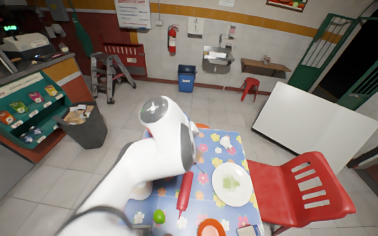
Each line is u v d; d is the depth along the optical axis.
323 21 1.756
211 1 1.842
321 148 1.365
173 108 0.258
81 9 1.939
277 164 1.512
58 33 2.120
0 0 1.510
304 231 0.989
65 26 2.114
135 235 0.094
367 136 1.146
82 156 1.320
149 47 2.347
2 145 0.957
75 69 1.530
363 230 1.000
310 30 1.979
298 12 1.838
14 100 0.957
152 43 2.296
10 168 0.959
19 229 0.794
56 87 1.259
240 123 2.051
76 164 1.242
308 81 2.379
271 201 0.826
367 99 1.468
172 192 0.567
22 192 0.971
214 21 2.016
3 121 0.839
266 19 1.939
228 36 2.156
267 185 0.915
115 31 2.170
